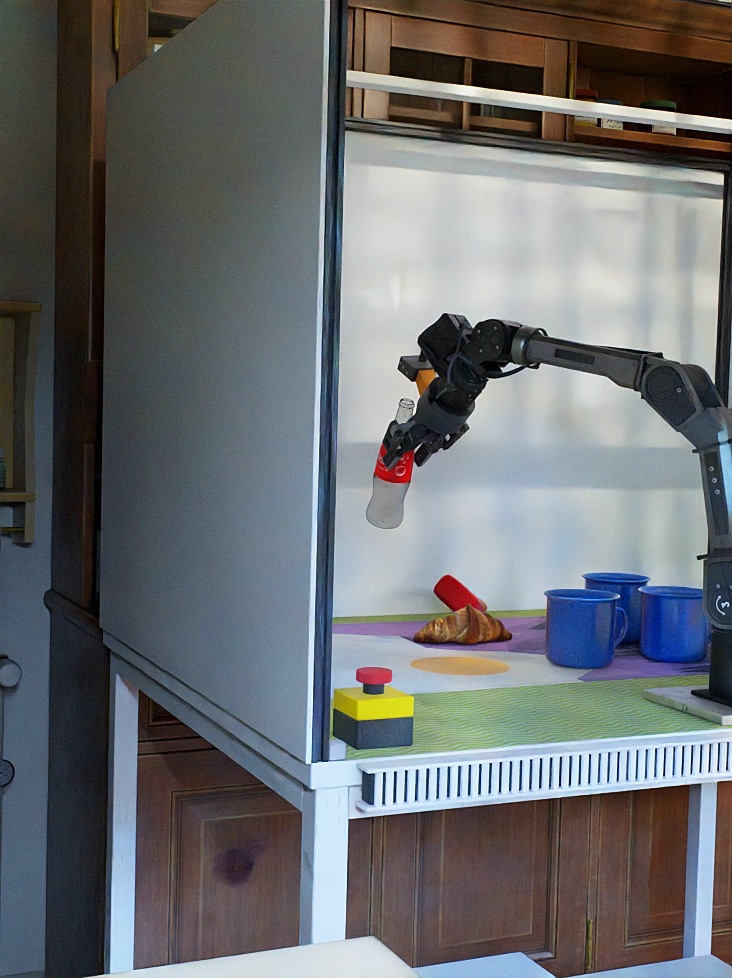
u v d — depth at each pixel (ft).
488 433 8.377
